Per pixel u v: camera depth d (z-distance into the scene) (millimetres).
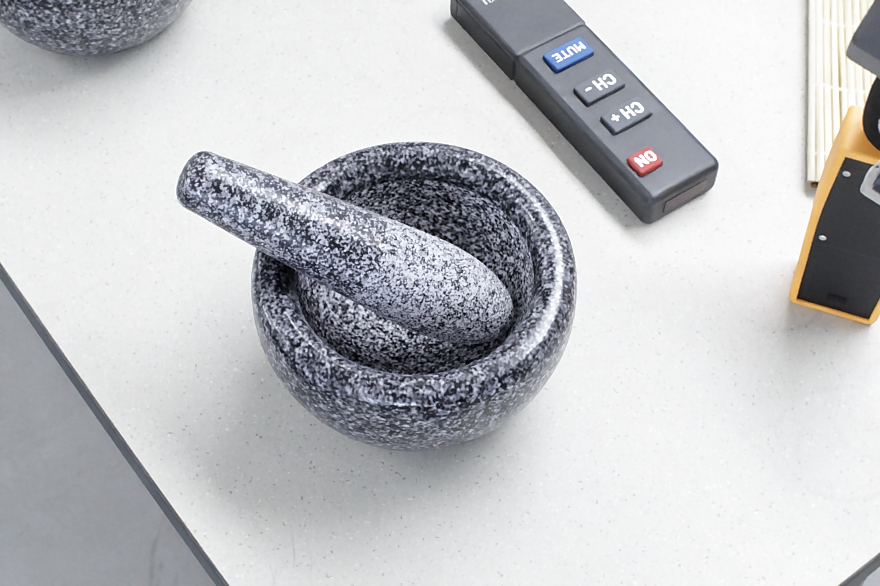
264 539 717
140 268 800
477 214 747
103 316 783
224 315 785
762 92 871
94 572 1498
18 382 1614
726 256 809
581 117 828
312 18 898
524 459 742
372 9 902
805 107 866
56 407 1598
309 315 726
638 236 815
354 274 687
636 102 830
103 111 858
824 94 859
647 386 765
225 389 761
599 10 904
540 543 718
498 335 723
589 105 832
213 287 794
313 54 882
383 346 751
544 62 849
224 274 798
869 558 715
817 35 884
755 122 859
